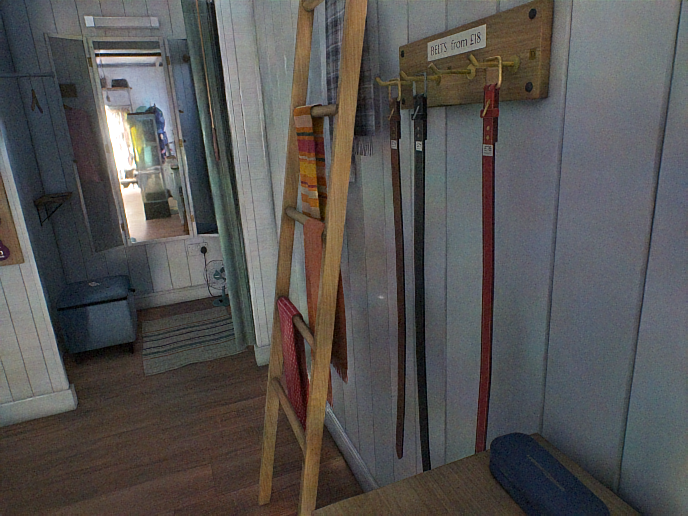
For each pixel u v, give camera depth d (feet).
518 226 2.438
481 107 2.564
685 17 1.541
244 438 6.650
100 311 8.921
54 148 10.254
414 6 3.023
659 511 1.922
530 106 2.232
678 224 1.668
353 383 5.440
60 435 6.979
